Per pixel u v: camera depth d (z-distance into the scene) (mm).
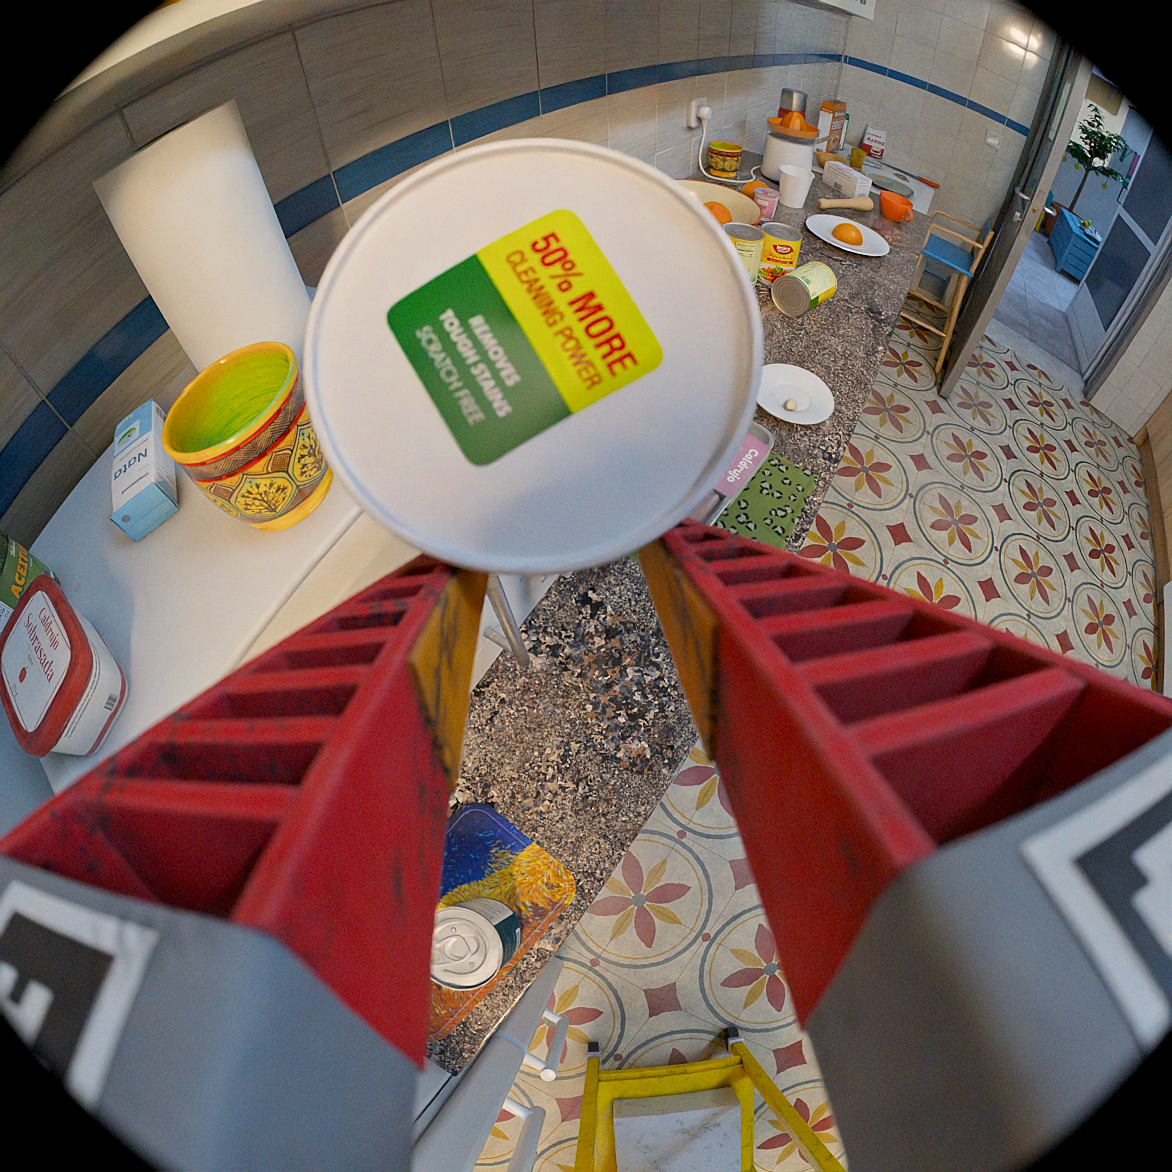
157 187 184
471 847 455
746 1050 877
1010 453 1842
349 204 505
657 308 69
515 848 455
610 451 74
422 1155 229
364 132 447
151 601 277
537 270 67
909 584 1572
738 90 1043
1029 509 1706
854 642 50
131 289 337
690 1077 813
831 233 958
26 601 219
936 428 1893
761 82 1107
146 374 405
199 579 283
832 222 979
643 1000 1076
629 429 74
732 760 54
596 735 505
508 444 73
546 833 463
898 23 1157
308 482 276
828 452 657
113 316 334
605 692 524
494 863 448
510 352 70
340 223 513
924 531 1663
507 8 439
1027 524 1673
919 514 1696
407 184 61
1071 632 1458
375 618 66
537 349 70
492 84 533
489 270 67
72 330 300
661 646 544
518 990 394
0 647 203
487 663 512
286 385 232
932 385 2020
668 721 509
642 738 502
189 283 252
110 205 179
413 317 68
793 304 778
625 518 77
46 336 276
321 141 413
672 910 1185
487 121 578
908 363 2085
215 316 282
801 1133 481
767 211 957
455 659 71
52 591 219
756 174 1143
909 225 1042
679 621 71
